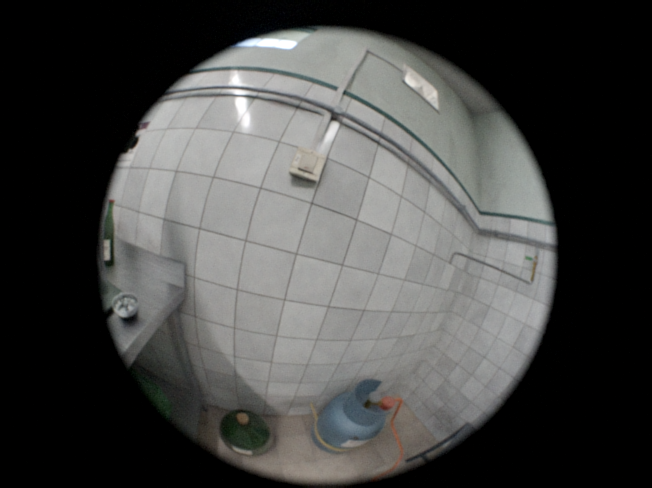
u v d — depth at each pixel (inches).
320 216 17.36
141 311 6.41
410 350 30.48
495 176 23.42
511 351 12.75
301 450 15.13
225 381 18.06
